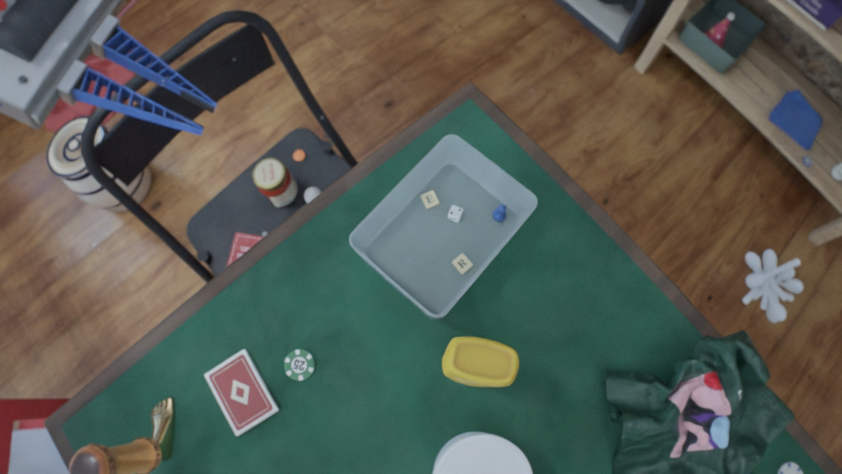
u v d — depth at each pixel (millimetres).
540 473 535
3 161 1482
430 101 1565
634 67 1630
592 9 1598
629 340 589
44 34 294
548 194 654
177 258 1375
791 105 1340
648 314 600
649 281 615
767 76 1409
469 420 556
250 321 591
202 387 561
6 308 1306
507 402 564
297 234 630
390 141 680
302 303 600
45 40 297
